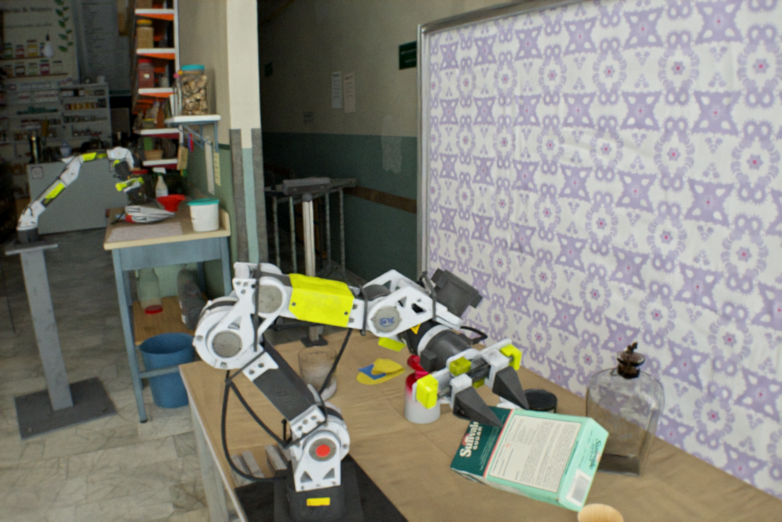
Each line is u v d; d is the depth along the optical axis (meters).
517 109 1.193
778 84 0.686
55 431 2.125
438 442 0.979
